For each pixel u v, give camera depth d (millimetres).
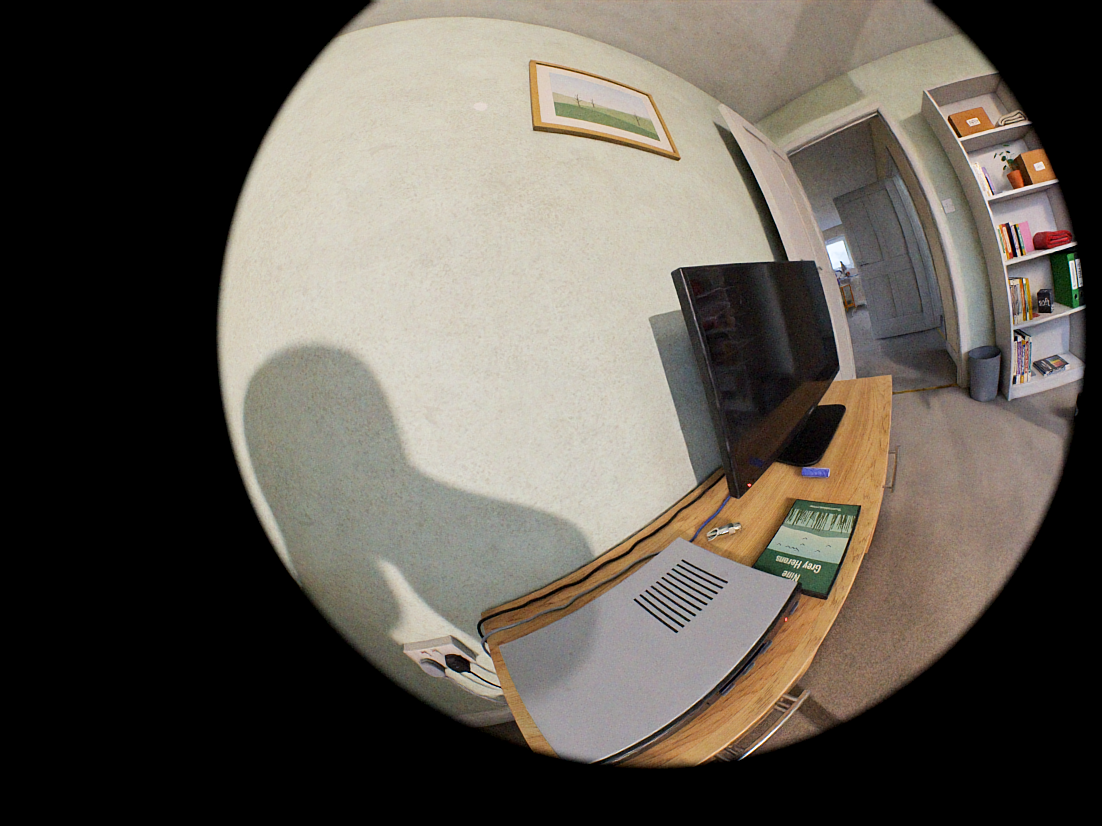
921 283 1971
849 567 193
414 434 268
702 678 93
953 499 371
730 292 455
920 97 532
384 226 263
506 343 393
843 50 643
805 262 736
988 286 623
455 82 324
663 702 66
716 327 417
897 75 563
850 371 1450
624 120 650
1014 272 412
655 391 565
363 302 238
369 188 232
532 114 456
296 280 135
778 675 81
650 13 561
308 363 152
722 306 435
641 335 567
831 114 1112
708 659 118
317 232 161
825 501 354
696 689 79
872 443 434
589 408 466
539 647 141
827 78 956
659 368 582
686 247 715
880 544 459
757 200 1152
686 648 140
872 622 206
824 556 229
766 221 1157
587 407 464
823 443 521
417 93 262
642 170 666
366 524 158
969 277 737
